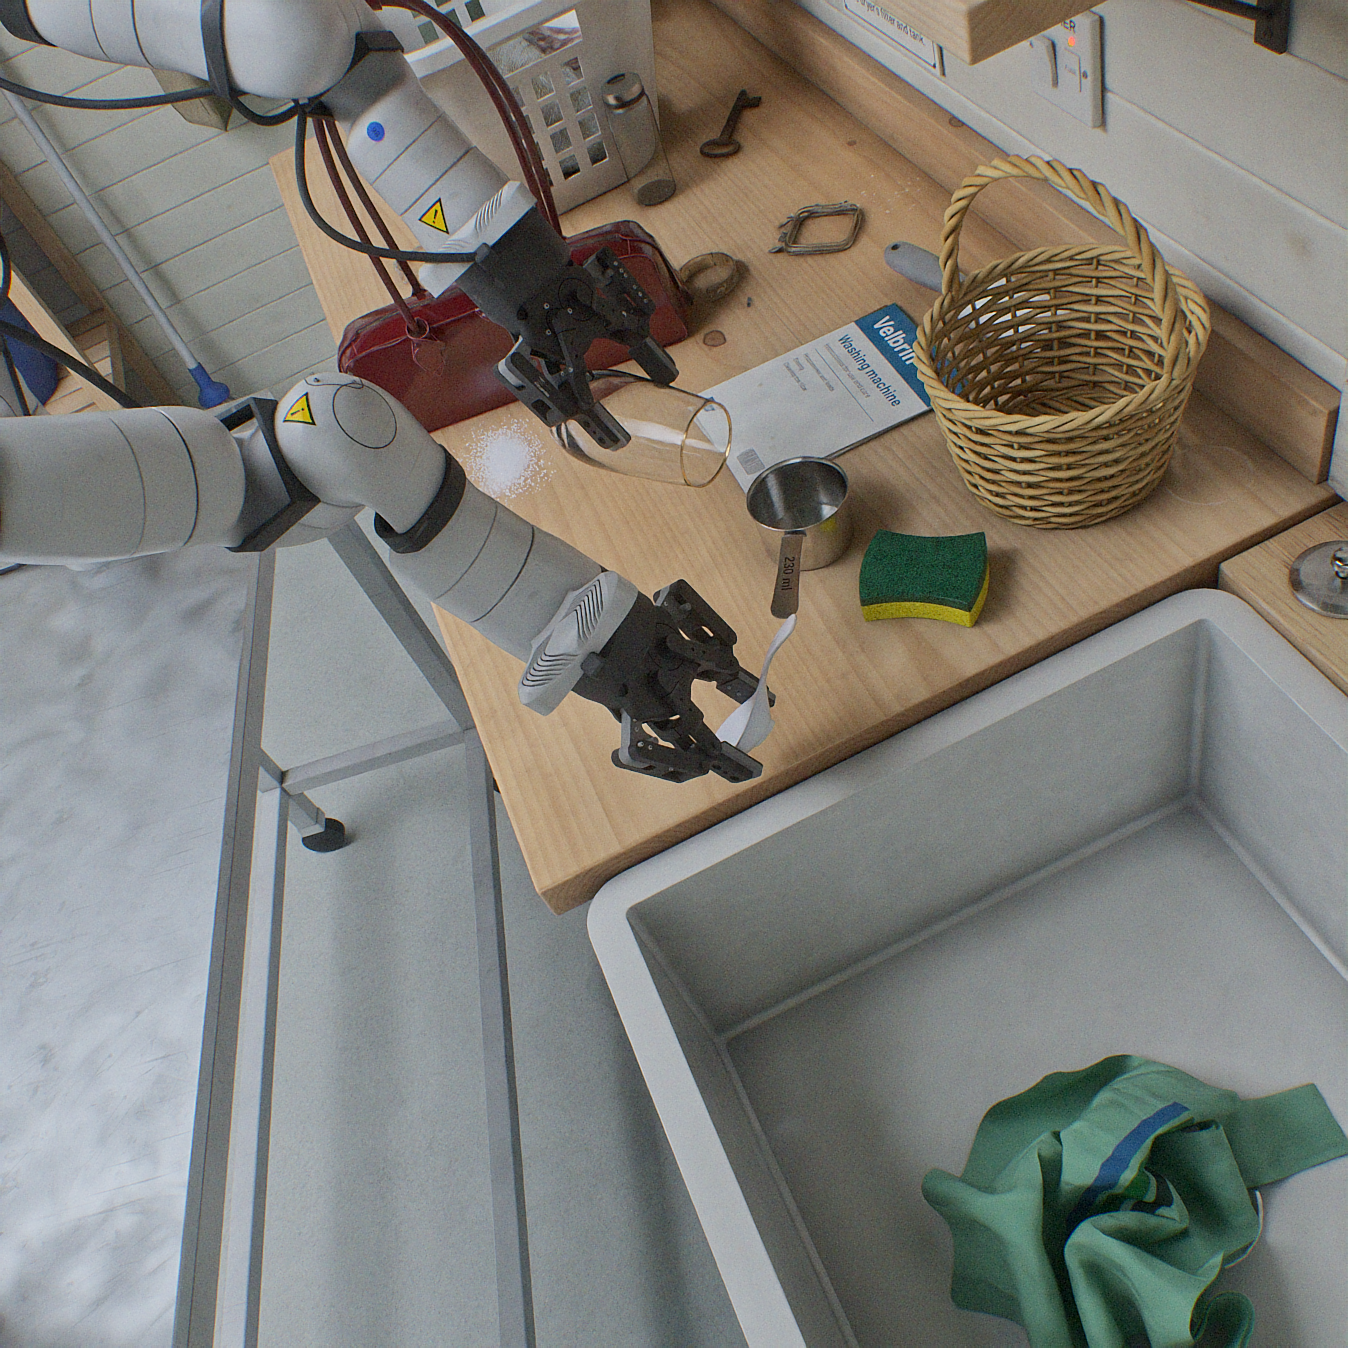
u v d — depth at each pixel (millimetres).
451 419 1218
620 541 1054
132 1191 868
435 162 809
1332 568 845
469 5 1700
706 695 925
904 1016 990
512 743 948
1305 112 758
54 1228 867
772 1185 899
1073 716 897
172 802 1093
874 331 1125
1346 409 829
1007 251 1153
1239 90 804
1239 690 877
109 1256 843
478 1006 1868
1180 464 936
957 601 880
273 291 2794
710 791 870
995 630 888
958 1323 847
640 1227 1603
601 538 1063
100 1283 832
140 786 1116
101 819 1104
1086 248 922
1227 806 987
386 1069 1845
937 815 919
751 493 975
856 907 965
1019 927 1009
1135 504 924
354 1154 1775
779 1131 961
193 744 1131
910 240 1205
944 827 934
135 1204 861
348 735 2293
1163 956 963
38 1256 857
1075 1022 950
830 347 1128
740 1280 687
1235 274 899
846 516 953
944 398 866
